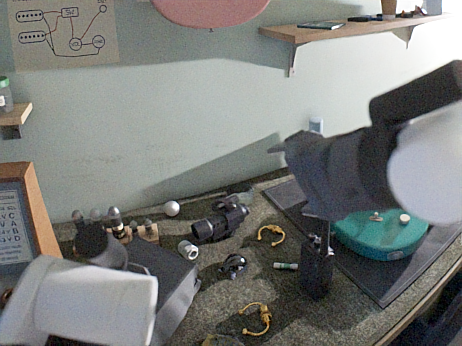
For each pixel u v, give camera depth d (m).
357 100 1.111
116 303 0.163
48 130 0.578
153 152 0.717
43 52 0.578
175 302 0.368
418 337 0.665
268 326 0.365
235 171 0.846
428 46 1.376
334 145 0.283
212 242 0.588
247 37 0.858
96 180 0.634
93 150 0.635
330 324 0.372
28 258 0.355
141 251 0.467
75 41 0.618
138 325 0.155
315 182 0.302
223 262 0.502
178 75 0.755
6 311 0.128
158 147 0.724
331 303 0.417
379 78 1.176
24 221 0.372
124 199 0.669
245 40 0.855
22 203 0.379
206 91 0.796
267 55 0.894
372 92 1.157
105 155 0.650
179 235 0.603
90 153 0.630
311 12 0.975
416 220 0.558
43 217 0.421
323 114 1.021
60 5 0.598
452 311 0.683
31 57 0.562
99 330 0.146
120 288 0.176
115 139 0.665
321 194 0.298
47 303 0.146
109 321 0.152
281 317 0.392
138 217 0.649
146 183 0.704
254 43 0.870
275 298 0.435
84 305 0.155
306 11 0.964
